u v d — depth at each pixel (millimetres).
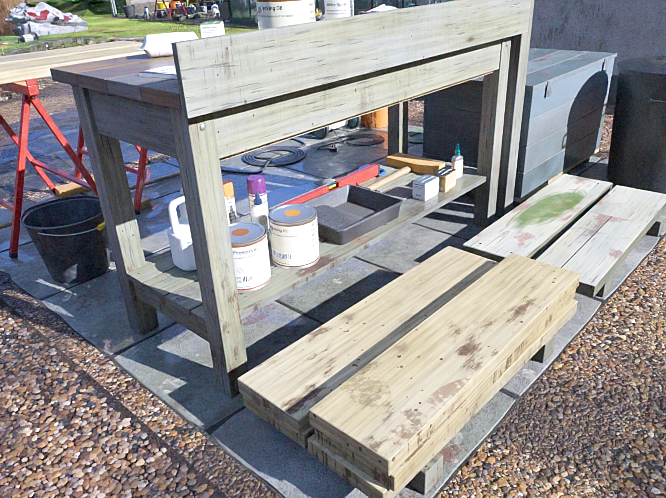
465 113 2673
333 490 1314
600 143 3528
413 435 1182
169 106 1225
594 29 4296
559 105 2673
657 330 1812
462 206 2752
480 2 1895
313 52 1403
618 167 2855
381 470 1154
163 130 1358
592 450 1393
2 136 4301
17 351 1858
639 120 2679
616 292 2019
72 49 2858
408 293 1763
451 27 1811
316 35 1395
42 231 2095
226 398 1607
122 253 1764
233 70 1244
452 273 1862
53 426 1539
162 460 1414
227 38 1211
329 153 3593
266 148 3703
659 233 2383
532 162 2617
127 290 1838
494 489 1303
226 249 1435
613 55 2995
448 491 1303
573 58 2943
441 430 1263
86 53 2701
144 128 1416
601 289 1977
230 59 1231
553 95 2585
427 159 2545
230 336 1529
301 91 1484
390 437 1179
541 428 1462
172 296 1655
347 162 3419
